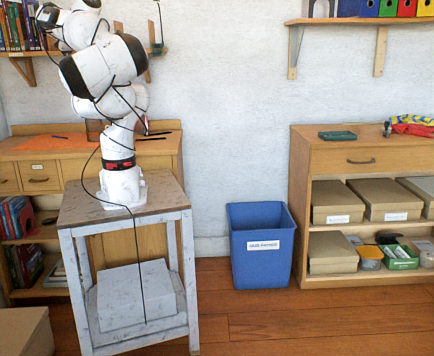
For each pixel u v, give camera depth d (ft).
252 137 6.417
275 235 5.763
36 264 6.083
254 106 6.238
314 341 5.033
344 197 5.857
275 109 6.270
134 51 2.833
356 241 6.780
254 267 5.973
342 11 5.544
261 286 6.122
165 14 5.703
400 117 5.975
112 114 3.147
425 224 5.682
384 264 6.204
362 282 6.113
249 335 5.170
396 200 5.690
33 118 6.148
